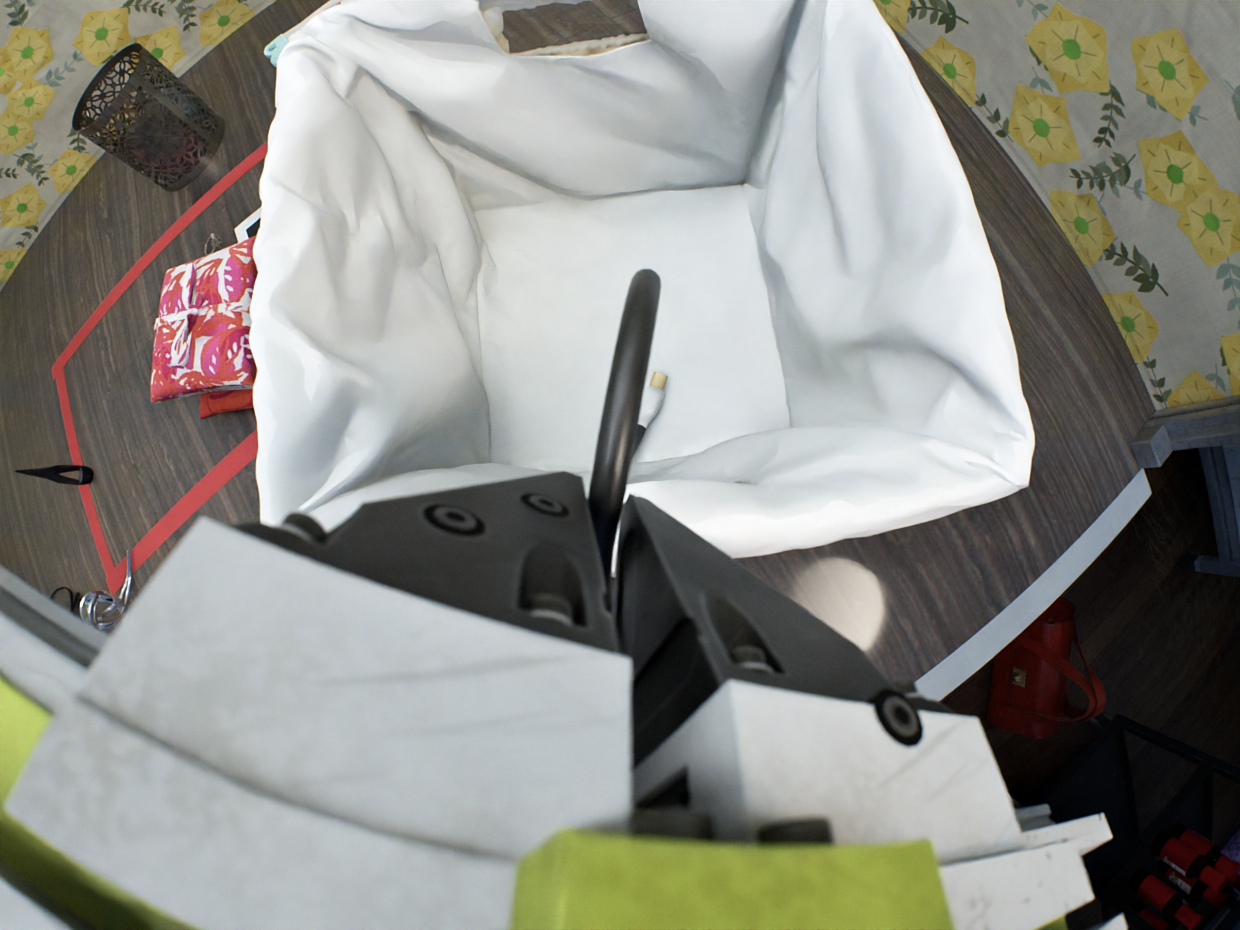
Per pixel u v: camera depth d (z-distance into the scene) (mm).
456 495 74
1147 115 196
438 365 244
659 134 281
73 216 409
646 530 93
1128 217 267
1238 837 880
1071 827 57
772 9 180
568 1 186
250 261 286
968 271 145
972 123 352
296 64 161
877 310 187
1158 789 1004
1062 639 884
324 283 175
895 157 164
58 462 390
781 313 296
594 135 279
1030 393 340
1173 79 157
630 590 93
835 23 165
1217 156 159
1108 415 334
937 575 338
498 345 341
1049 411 338
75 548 383
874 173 183
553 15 378
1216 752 982
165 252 390
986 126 350
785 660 61
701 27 192
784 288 287
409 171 248
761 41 195
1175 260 242
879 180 181
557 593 64
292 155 161
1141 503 330
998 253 346
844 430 173
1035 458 337
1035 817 65
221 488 372
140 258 393
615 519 104
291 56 163
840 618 342
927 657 336
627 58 223
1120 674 1051
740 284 335
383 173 222
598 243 349
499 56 212
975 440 147
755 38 194
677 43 203
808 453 172
